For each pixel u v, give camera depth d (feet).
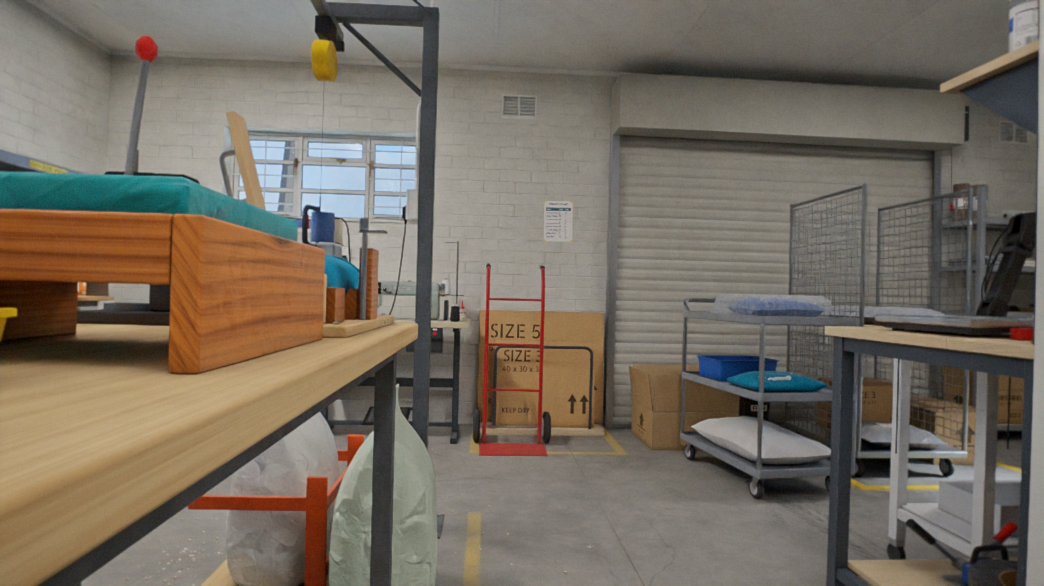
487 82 13.918
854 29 11.457
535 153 13.983
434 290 12.403
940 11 10.612
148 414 1.004
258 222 2.062
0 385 1.235
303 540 5.810
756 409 12.795
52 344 2.094
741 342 14.083
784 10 10.808
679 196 14.102
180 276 1.465
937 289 14.279
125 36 12.633
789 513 8.499
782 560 6.937
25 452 0.754
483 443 12.005
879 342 4.919
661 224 14.032
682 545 7.312
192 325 1.467
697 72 13.932
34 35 11.087
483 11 11.206
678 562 6.833
